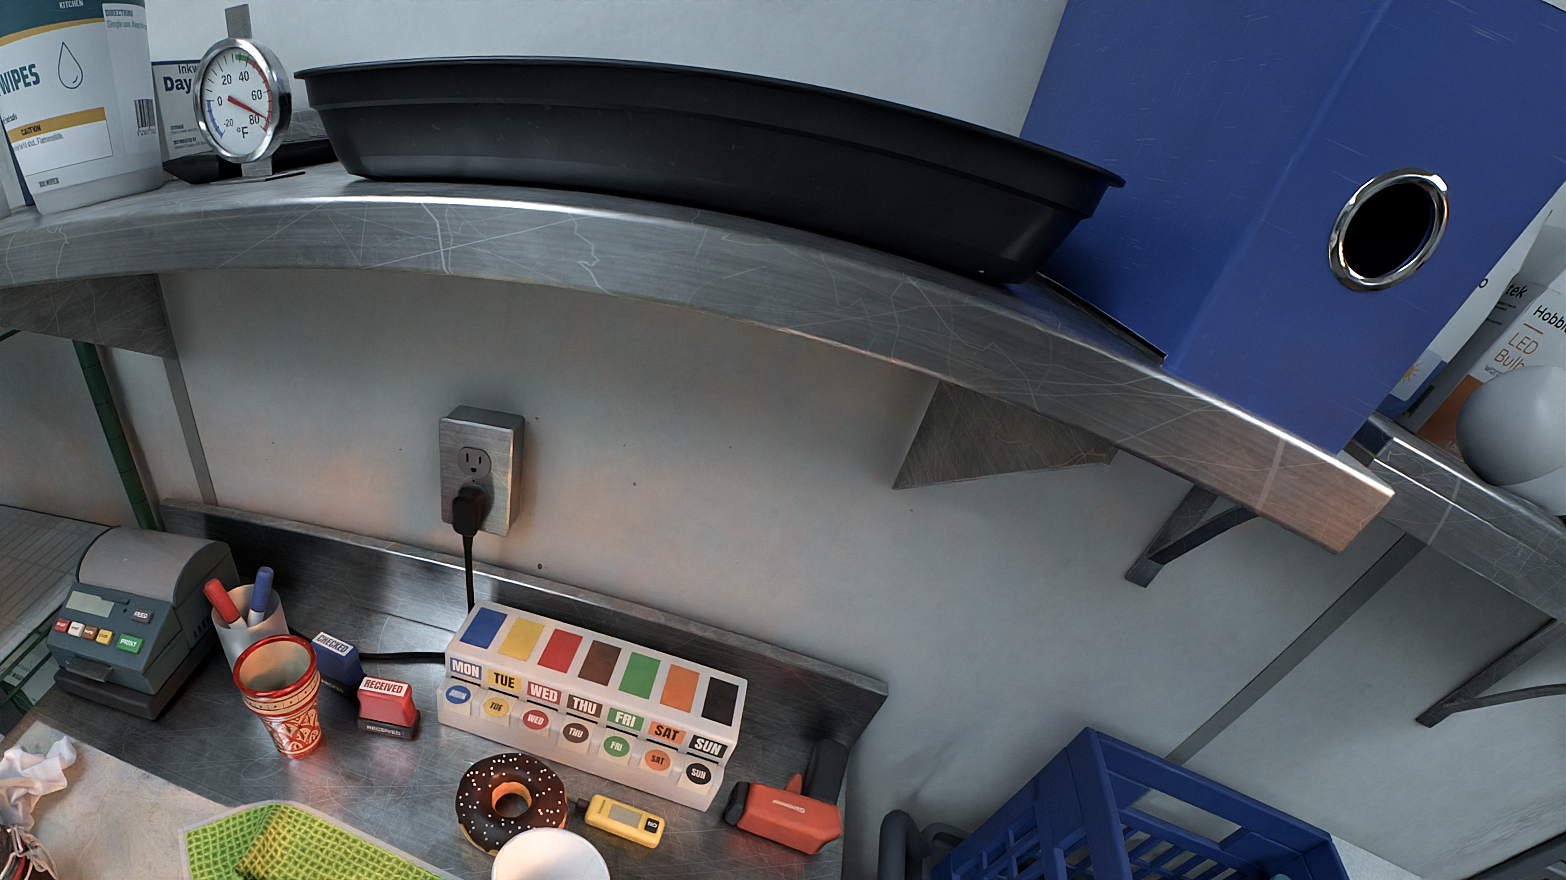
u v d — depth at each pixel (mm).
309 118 380
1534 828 296
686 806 621
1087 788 409
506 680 621
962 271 172
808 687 622
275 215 206
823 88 138
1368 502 115
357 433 631
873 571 526
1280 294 100
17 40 203
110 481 825
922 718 619
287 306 538
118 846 578
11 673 1028
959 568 484
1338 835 437
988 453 287
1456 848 360
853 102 138
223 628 627
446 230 194
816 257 159
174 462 753
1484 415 127
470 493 579
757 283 173
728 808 596
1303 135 74
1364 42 55
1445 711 300
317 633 766
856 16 237
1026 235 147
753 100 151
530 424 557
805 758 659
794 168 166
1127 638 445
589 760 627
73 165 265
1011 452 260
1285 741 415
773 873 574
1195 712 452
